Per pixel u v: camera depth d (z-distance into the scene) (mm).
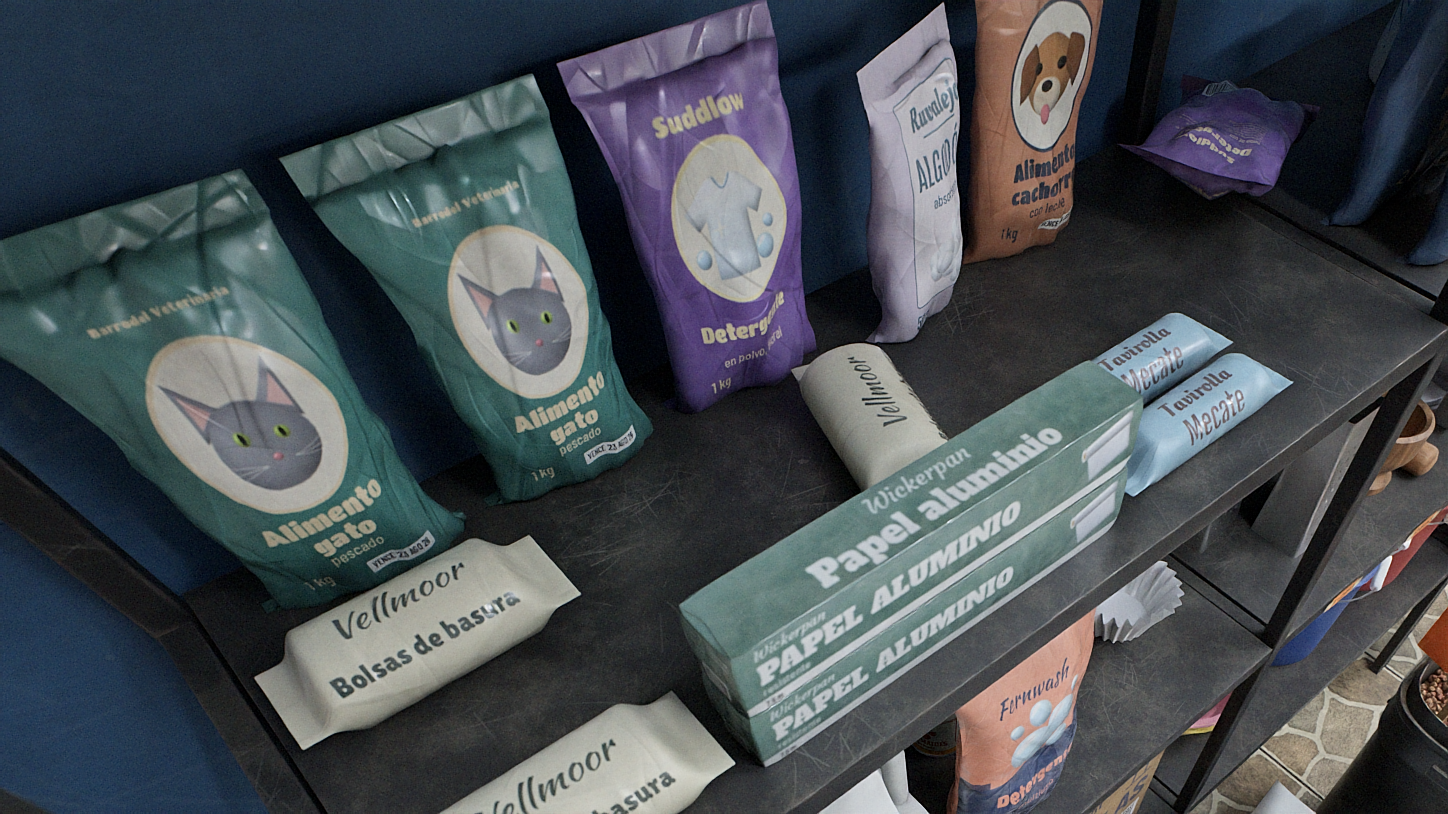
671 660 546
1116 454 543
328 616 490
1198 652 1112
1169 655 1108
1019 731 791
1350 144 869
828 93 652
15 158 414
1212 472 640
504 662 543
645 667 543
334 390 469
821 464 634
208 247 415
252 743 512
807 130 659
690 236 552
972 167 695
